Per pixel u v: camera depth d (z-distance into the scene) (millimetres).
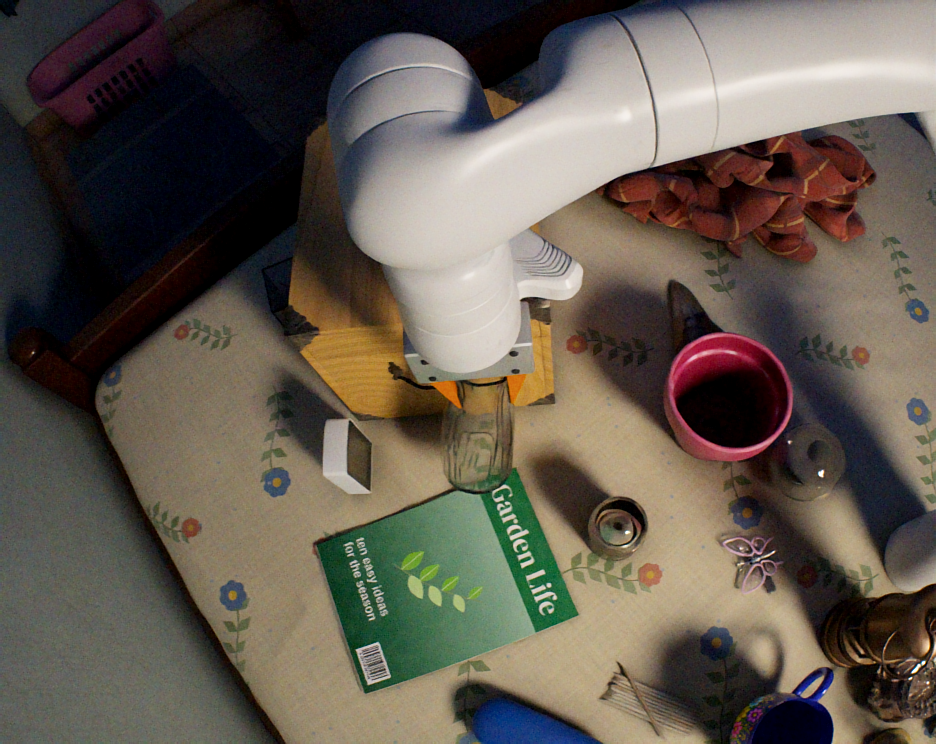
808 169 798
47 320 1167
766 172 872
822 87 223
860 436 725
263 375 899
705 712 625
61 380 944
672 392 665
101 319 963
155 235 1329
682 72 222
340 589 748
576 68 225
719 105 228
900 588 630
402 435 828
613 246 899
